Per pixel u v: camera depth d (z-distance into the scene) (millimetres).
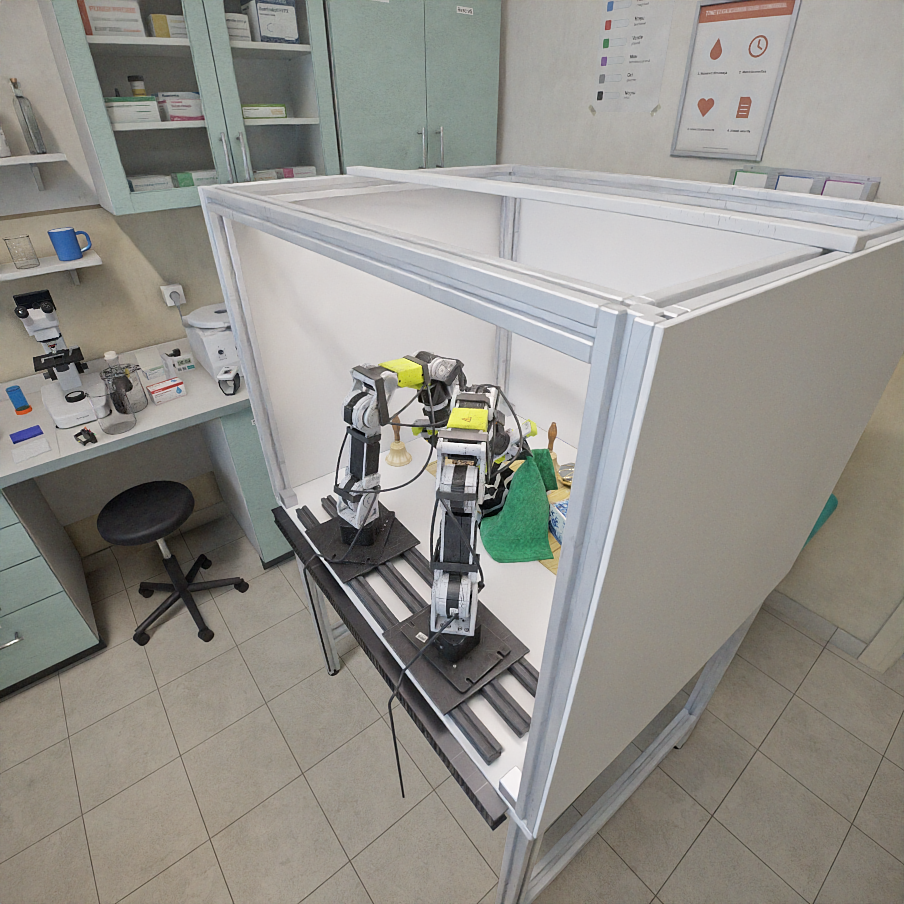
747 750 1586
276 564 2292
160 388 1696
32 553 1532
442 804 1471
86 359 1889
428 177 890
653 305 315
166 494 1836
